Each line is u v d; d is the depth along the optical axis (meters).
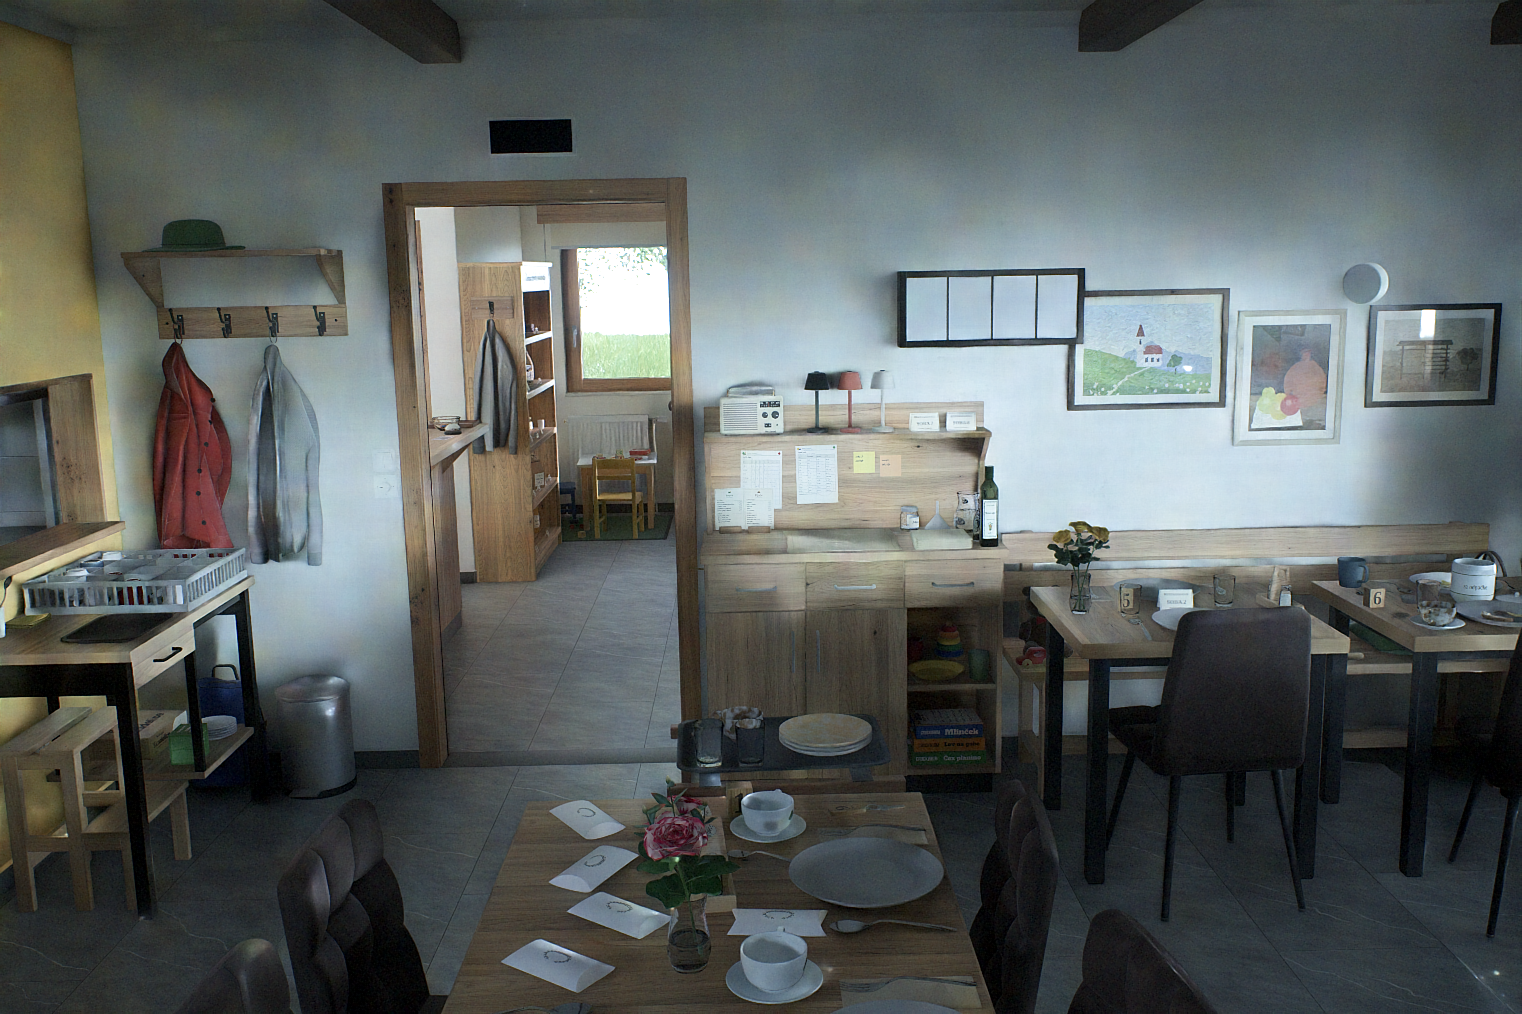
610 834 2.573
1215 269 4.777
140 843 3.839
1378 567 4.880
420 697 4.993
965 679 4.650
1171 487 4.911
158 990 3.497
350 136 4.659
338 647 4.972
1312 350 4.822
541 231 10.004
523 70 4.629
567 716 5.608
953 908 2.253
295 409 4.719
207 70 4.616
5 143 4.174
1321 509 4.932
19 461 4.838
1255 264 4.776
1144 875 4.046
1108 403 4.845
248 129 4.651
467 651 6.612
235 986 1.815
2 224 4.148
